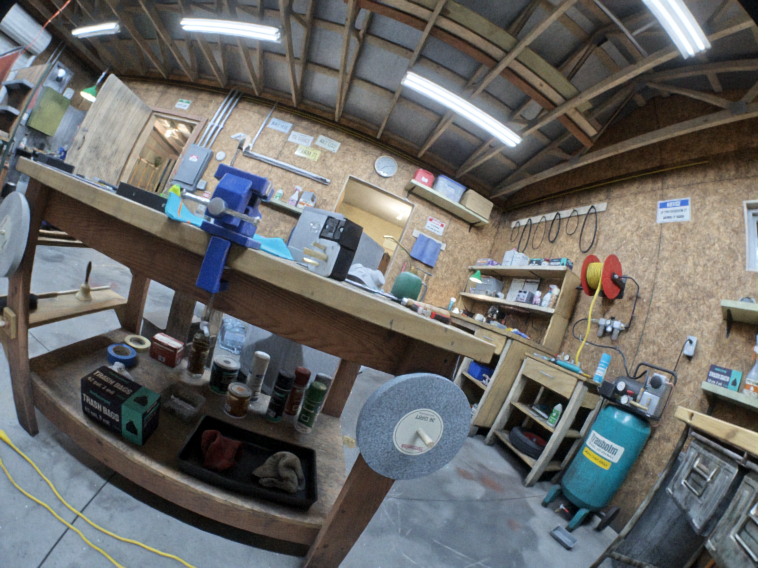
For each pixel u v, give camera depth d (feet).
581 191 6.999
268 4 5.063
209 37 6.225
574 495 2.996
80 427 1.136
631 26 2.280
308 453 2.389
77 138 4.579
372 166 10.367
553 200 8.372
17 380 0.820
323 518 1.696
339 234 1.376
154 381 2.276
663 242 3.858
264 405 3.067
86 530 0.685
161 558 0.968
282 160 9.636
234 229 1.052
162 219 1.001
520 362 6.085
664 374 3.187
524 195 10.344
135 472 1.274
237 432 2.201
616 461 2.703
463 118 8.491
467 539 2.486
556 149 7.859
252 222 0.908
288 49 5.815
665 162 3.772
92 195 0.870
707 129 2.257
